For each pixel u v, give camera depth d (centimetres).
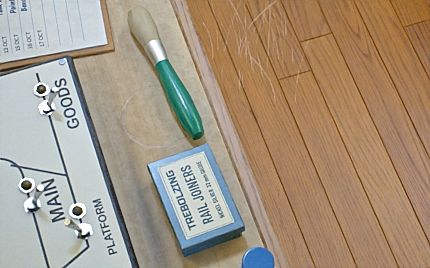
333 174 175.1
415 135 178.4
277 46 187.0
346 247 169.1
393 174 175.0
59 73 85.2
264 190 173.9
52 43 90.2
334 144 177.8
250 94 182.4
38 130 82.8
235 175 84.7
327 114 180.5
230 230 80.4
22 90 84.5
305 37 187.8
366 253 168.6
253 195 83.8
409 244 169.2
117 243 78.3
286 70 184.6
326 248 169.0
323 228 170.6
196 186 82.2
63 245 78.2
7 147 82.1
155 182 82.4
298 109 181.0
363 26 188.8
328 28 188.6
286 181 174.6
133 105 87.8
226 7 191.0
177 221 80.8
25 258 77.8
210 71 89.2
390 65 184.9
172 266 81.1
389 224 170.9
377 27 188.6
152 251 81.7
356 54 186.0
